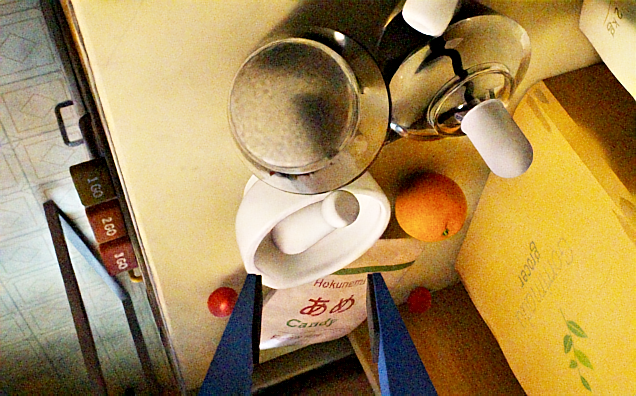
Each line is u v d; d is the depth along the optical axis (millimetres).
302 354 776
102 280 2059
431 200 552
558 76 549
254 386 756
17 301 1981
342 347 782
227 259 568
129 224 858
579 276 546
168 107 423
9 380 2263
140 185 464
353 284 606
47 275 1946
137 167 451
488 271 669
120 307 2197
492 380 714
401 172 571
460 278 733
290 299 597
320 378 763
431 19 333
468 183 624
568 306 569
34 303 2017
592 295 537
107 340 2309
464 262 710
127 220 861
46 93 1499
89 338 1546
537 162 555
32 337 2136
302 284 585
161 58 394
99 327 2235
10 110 1496
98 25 363
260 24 403
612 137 517
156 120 427
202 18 385
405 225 565
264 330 626
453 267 741
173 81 410
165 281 557
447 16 336
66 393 2461
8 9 1326
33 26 1371
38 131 1566
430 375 715
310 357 775
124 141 430
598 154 510
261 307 276
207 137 455
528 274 609
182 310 599
